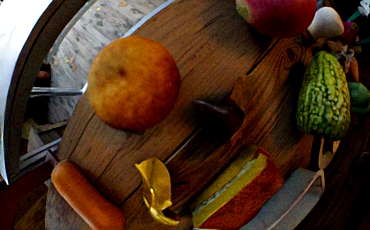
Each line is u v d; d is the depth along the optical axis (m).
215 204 0.124
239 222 0.129
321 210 0.150
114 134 0.131
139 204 0.156
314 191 0.185
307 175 0.147
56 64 0.726
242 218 0.128
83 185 0.112
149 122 0.057
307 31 0.112
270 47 0.132
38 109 0.771
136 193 0.151
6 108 0.058
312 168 0.206
